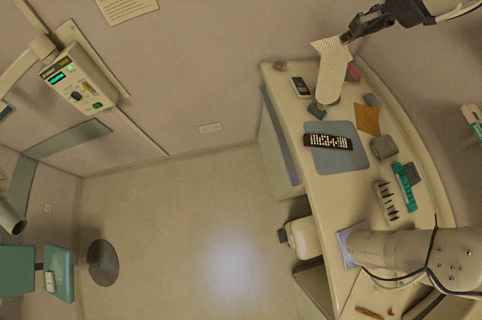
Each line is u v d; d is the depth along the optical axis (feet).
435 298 0.643
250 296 3.150
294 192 2.688
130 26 1.255
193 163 4.682
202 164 4.659
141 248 3.651
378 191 1.287
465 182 0.808
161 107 2.657
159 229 3.890
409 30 1.060
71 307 2.265
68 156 3.105
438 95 1.010
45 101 1.527
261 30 1.703
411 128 1.473
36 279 1.695
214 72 2.236
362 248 0.908
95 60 1.410
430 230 0.453
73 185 4.011
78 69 1.199
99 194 4.309
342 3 1.323
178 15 1.329
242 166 4.593
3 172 0.662
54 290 1.589
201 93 2.590
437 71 0.931
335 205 1.310
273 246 3.666
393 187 1.330
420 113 1.313
